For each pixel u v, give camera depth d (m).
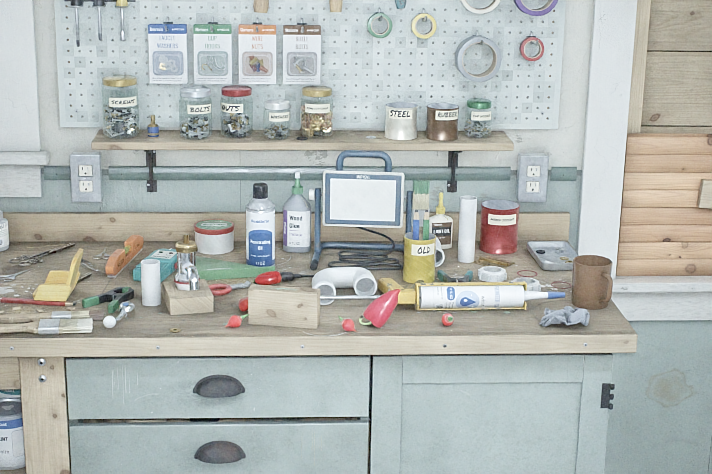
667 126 3.166
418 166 3.090
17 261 2.910
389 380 2.596
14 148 2.998
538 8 2.963
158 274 2.644
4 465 2.758
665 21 3.088
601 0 2.982
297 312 2.540
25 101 2.968
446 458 2.661
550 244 3.075
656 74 3.124
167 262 2.848
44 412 2.570
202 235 2.988
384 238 3.116
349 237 3.110
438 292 2.632
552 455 2.674
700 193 3.139
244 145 2.911
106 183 3.056
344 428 2.620
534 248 3.068
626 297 3.203
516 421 2.646
